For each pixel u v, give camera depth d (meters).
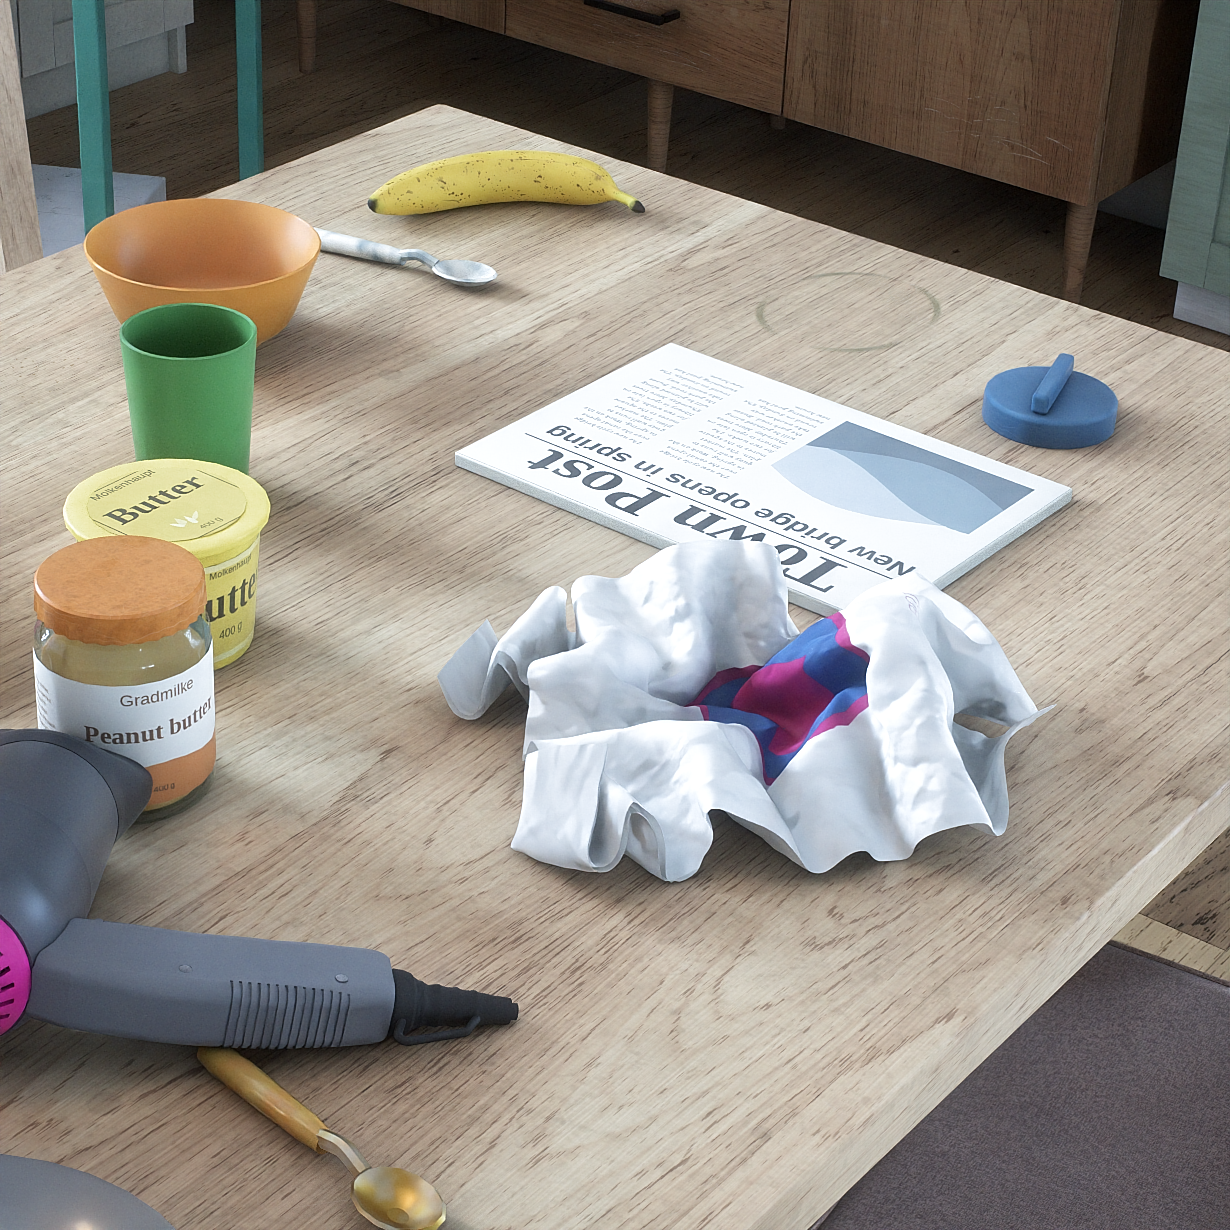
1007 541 1.525
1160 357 1.746
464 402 1.649
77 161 3.963
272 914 1.212
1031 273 3.765
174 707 1.241
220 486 1.386
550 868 1.250
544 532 1.517
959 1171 1.535
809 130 4.195
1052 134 3.504
